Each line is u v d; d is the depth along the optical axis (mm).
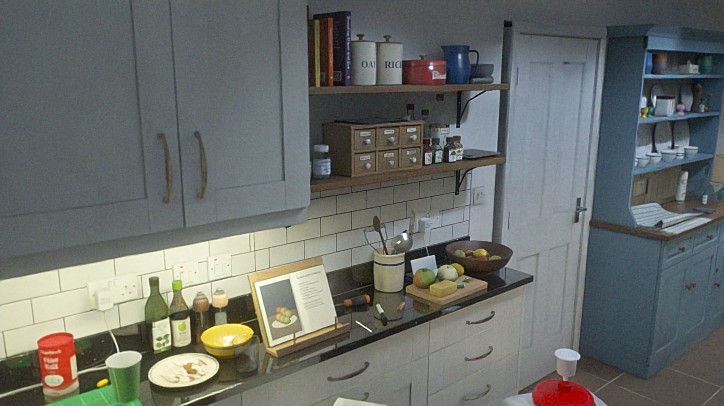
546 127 3085
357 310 2201
